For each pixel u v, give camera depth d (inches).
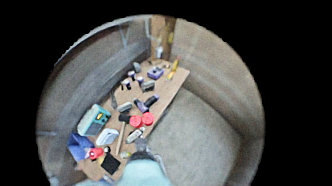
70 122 12.71
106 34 6.52
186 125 51.95
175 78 20.23
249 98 19.88
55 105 7.33
